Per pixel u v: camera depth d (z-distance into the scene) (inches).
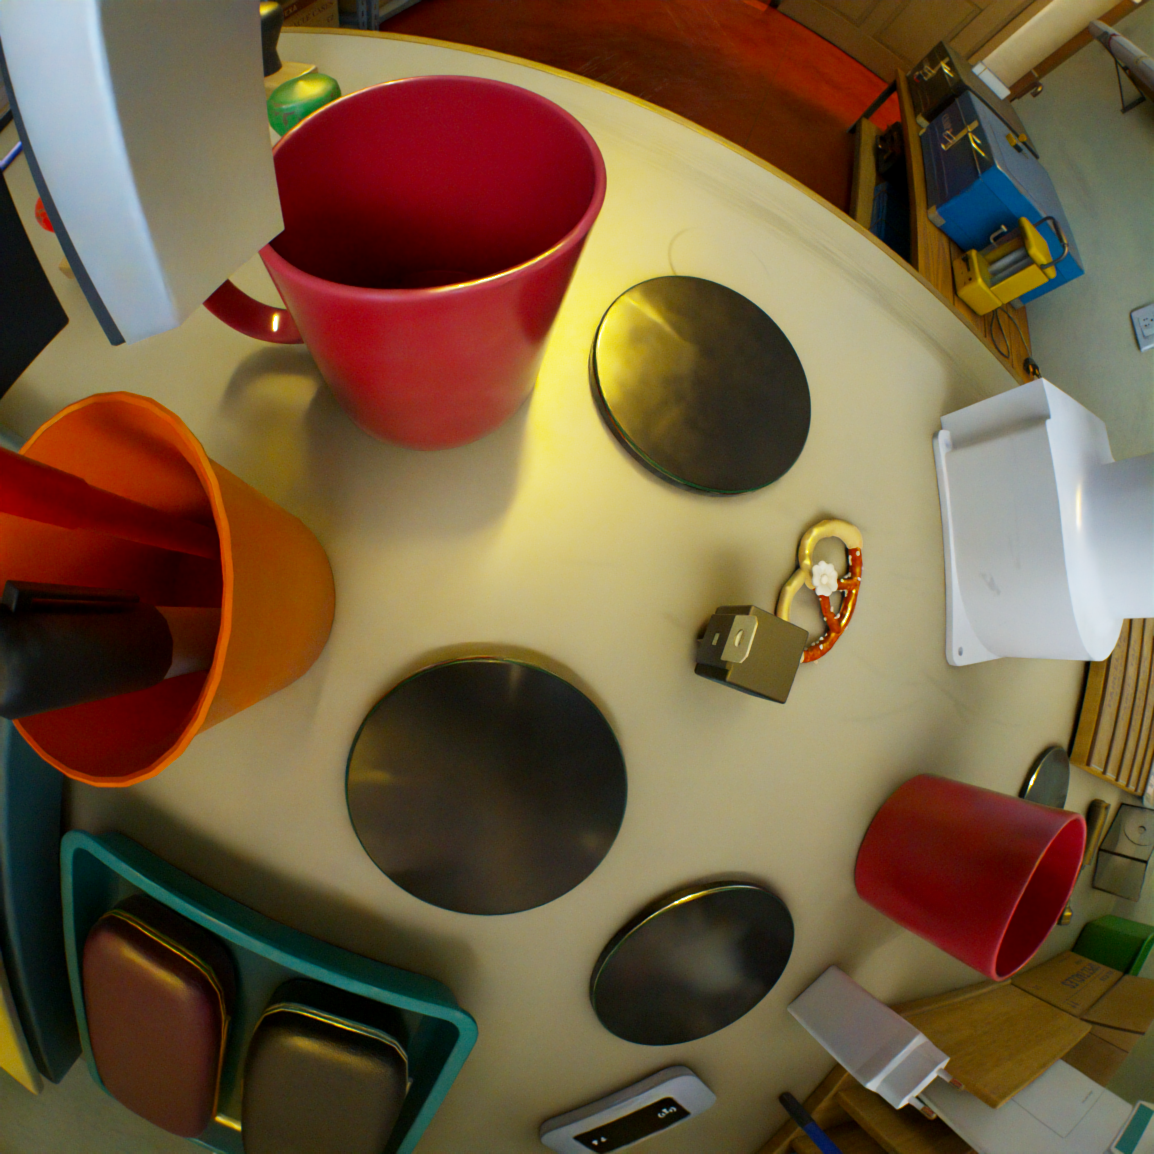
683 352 7.47
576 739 6.71
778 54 55.63
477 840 6.32
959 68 26.87
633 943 6.66
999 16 28.06
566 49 45.10
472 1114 5.98
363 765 6.08
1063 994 7.46
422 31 40.84
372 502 6.65
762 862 7.55
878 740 8.21
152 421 2.86
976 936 4.72
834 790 7.94
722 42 52.45
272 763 6.07
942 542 8.91
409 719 6.27
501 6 43.90
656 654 7.36
